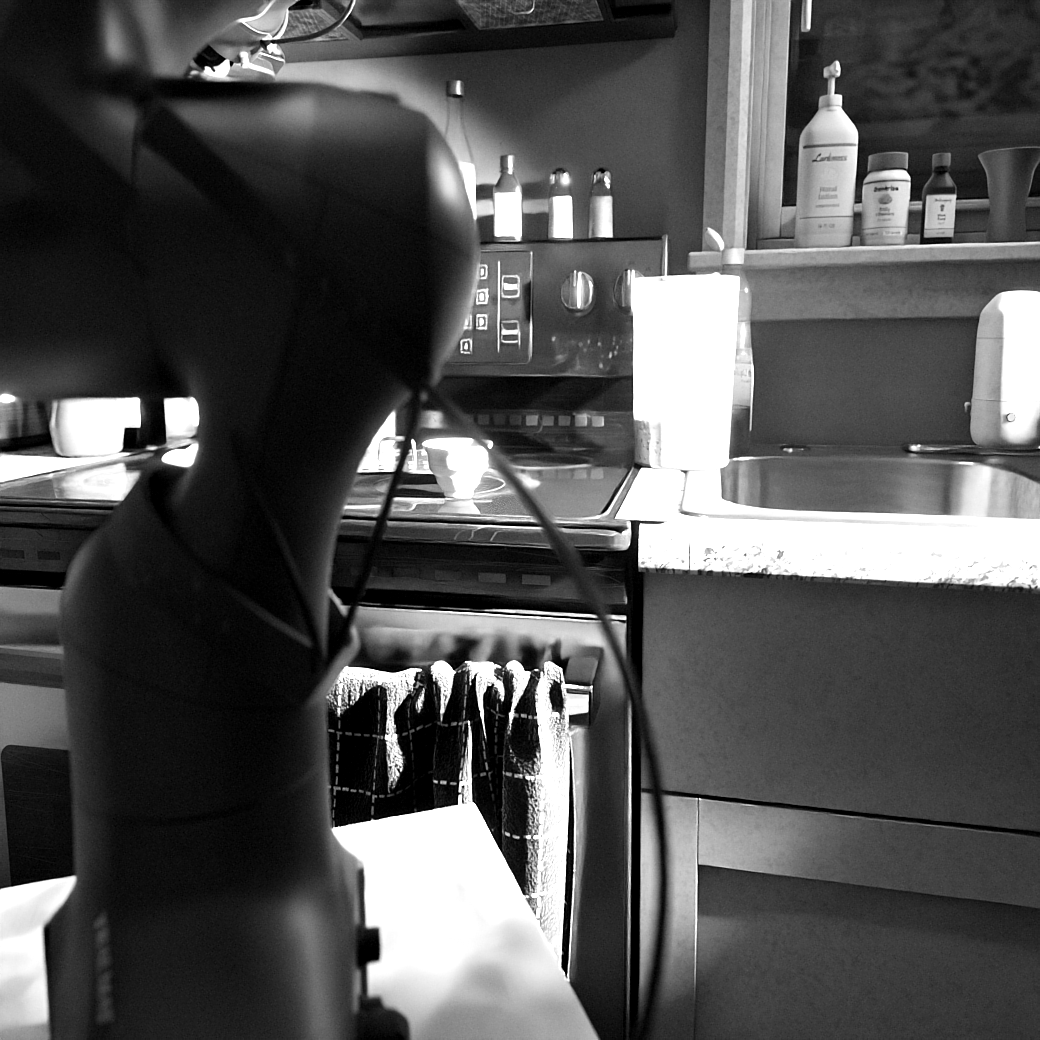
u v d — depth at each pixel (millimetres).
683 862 904
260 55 1052
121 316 347
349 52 1428
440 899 594
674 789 896
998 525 811
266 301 346
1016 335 983
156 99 344
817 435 1407
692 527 829
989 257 1288
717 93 1355
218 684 368
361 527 876
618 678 830
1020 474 1120
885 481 1233
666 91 1382
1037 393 989
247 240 342
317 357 355
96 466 1198
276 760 388
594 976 877
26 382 366
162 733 365
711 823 893
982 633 816
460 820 687
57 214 334
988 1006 870
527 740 774
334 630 453
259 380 351
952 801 842
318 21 1287
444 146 375
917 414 1374
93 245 337
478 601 890
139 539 357
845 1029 902
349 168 348
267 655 372
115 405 1309
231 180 337
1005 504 1156
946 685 829
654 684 885
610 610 864
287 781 394
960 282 1323
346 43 1384
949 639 823
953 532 799
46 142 332
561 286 1320
